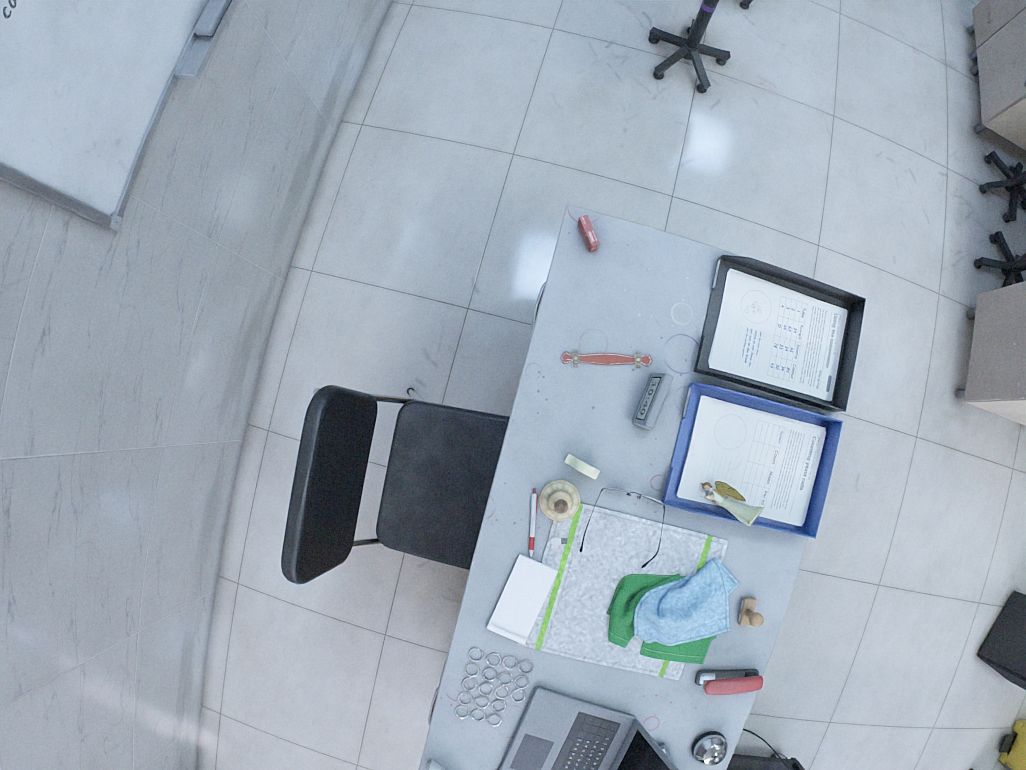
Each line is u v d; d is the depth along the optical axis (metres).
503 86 1.901
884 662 1.830
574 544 1.091
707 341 1.104
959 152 1.897
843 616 1.838
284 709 1.828
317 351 1.870
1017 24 1.500
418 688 1.832
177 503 1.498
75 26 0.665
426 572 1.846
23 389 0.834
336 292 1.877
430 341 1.871
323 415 0.973
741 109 1.899
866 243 1.882
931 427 1.860
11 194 0.689
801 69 1.906
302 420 1.863
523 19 1.911
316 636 1.838
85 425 1.041
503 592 1.083
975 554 1.843
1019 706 1.816
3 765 0.773
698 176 1.889
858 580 1.842
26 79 0.615
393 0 1.916
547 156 1.892
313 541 1.011
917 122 1.900
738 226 1.883
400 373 1.868
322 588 1.844
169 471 1.426
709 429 1.086
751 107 1.899
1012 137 1.769
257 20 1.195
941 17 1.921
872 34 1.914
